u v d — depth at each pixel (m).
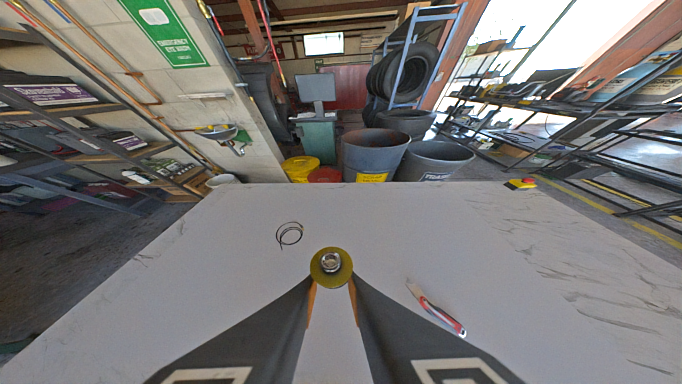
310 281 0.084
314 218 0.609
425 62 1.575
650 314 0.327
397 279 0.409
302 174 1.381
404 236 0.518
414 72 1.957
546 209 0.587
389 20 5.149
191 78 0.870
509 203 0.624
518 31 1.949
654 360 0.276
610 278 0.386
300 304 0.058
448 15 1.189
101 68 0.838
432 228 0.540
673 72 1.059
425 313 0.347
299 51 6.082
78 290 0.980
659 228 1.136
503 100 1.966
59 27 0.699
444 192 0.703
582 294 0.362
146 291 0.415
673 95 1.100
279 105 1.611
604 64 3.511
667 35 3.074
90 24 0.687
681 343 0.291
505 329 0.319
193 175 1.434
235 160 1.505
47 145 1.067
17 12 0.618
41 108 0.746
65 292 0.974
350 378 0.277
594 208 1.328
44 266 1.133
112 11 0.650
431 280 0.402
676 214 1.152
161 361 0.306
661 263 0.409
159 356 0.312
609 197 1.430
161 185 1.294
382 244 0.497
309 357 0.300
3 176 0.892
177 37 0.716
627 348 0.289
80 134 0.818
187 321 0.357
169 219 1.485
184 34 0.706
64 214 1.632
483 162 2.115
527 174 1.815
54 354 0.322
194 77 0.865
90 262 1.141
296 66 6.422
